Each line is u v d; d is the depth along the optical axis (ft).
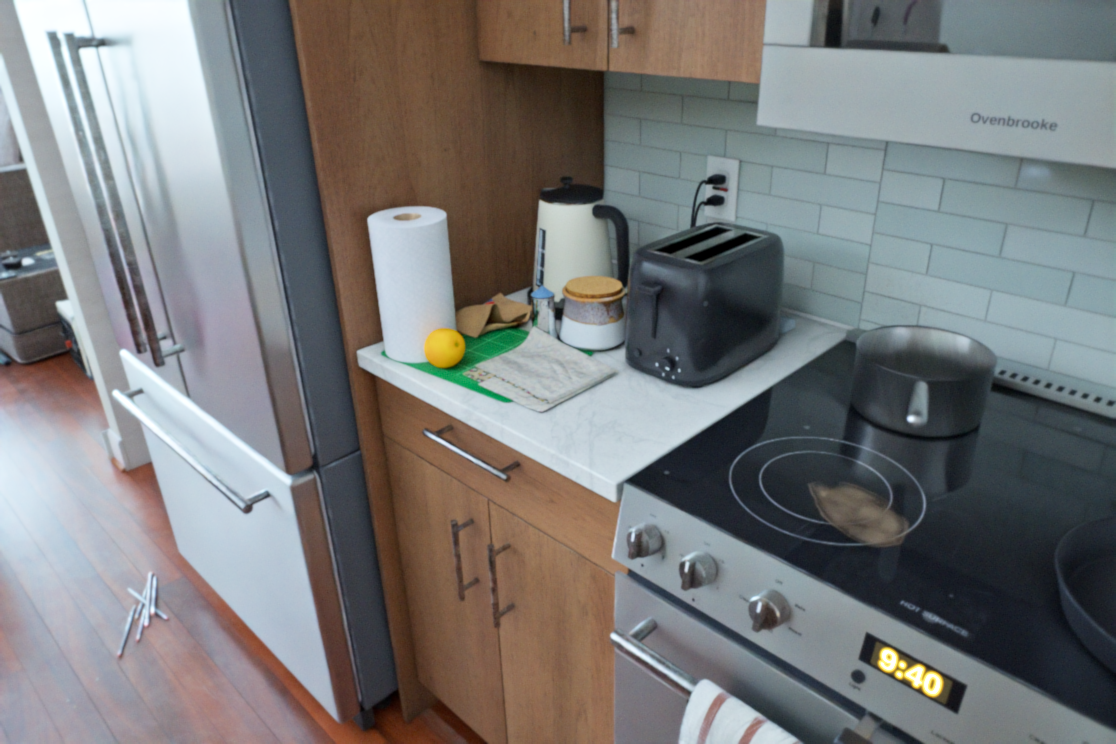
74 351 11.215
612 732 4.200
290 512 4.835
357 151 4.231
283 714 6.017
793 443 3.575
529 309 4.920
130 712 6.068
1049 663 2.432
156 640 6.721
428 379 4.252
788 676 2.960
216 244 4.246
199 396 5.331
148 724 5.967
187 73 3.794
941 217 4.123
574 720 4.438
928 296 4.309
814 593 2.802
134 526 8.126
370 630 5.503
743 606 3.013
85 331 8.369
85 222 5.855
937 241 4.178
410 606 5.496
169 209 4.562
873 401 3.663
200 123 3.879
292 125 4.045
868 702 2.713
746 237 4.335
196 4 3.568
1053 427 3.641
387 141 4.341
